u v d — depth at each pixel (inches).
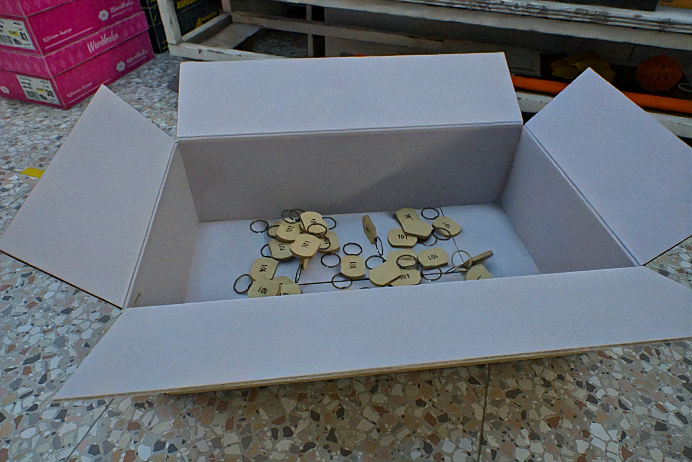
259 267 25.27
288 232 26.73
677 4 27.34
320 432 19.00
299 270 25.65
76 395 11.07
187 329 14.12
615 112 21.82
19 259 14.01
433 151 26.87
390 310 14.84
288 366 11.95
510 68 34.10
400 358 12.09
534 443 18.79
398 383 20.71
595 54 34.04
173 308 15.61
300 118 25.31
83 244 16.09
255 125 24.95
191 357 12.56
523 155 26.61
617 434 19.13
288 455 18.29
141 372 11.93
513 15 28.46
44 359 21.35
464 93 26.72
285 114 25.34
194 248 26.64
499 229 28.31
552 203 23.88
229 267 25.56
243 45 44.40
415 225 27.67
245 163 25.89
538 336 12.89
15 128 37.03
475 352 12.22
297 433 18.95
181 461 18.05
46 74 37.20
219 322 14.49
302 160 26.22
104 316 23.24
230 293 24.16
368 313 14.69
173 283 22.03
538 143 24.93
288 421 19.32
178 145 24.63
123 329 14.28
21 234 14.40
